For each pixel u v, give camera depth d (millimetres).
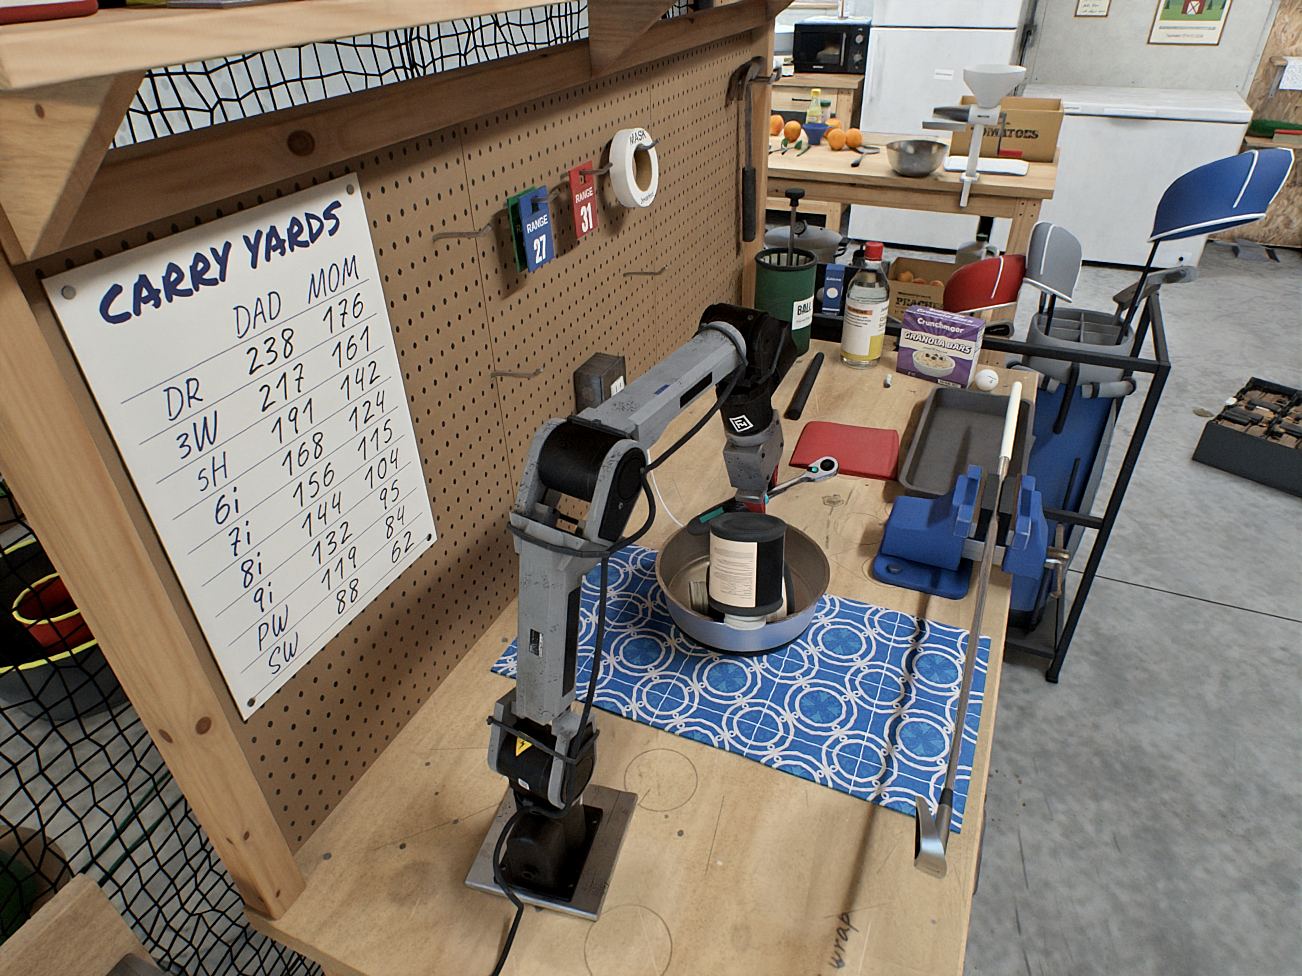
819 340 1829
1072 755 1974
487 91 796
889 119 4677
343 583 800
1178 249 4498
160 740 643
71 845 1835
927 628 1069
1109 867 1739
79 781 1974
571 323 1118
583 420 683
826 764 900
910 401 1587
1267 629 2307
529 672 702
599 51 945
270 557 707
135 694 613
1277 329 3967
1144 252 4572
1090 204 4555
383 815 865
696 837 836
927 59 4446
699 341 813
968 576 1138
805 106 4987
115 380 548
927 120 3078
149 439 580
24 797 1941
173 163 523
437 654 986
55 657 1925
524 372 1032
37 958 581
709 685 997
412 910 780
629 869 809
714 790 881
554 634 677
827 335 1914
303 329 687
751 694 984
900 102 4609
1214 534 2666
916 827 665
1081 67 4820
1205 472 2963
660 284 1372
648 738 940
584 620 1096
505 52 1757
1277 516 2738
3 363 457
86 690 2063
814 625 1079
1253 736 2008
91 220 484
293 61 1997
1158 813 1841
